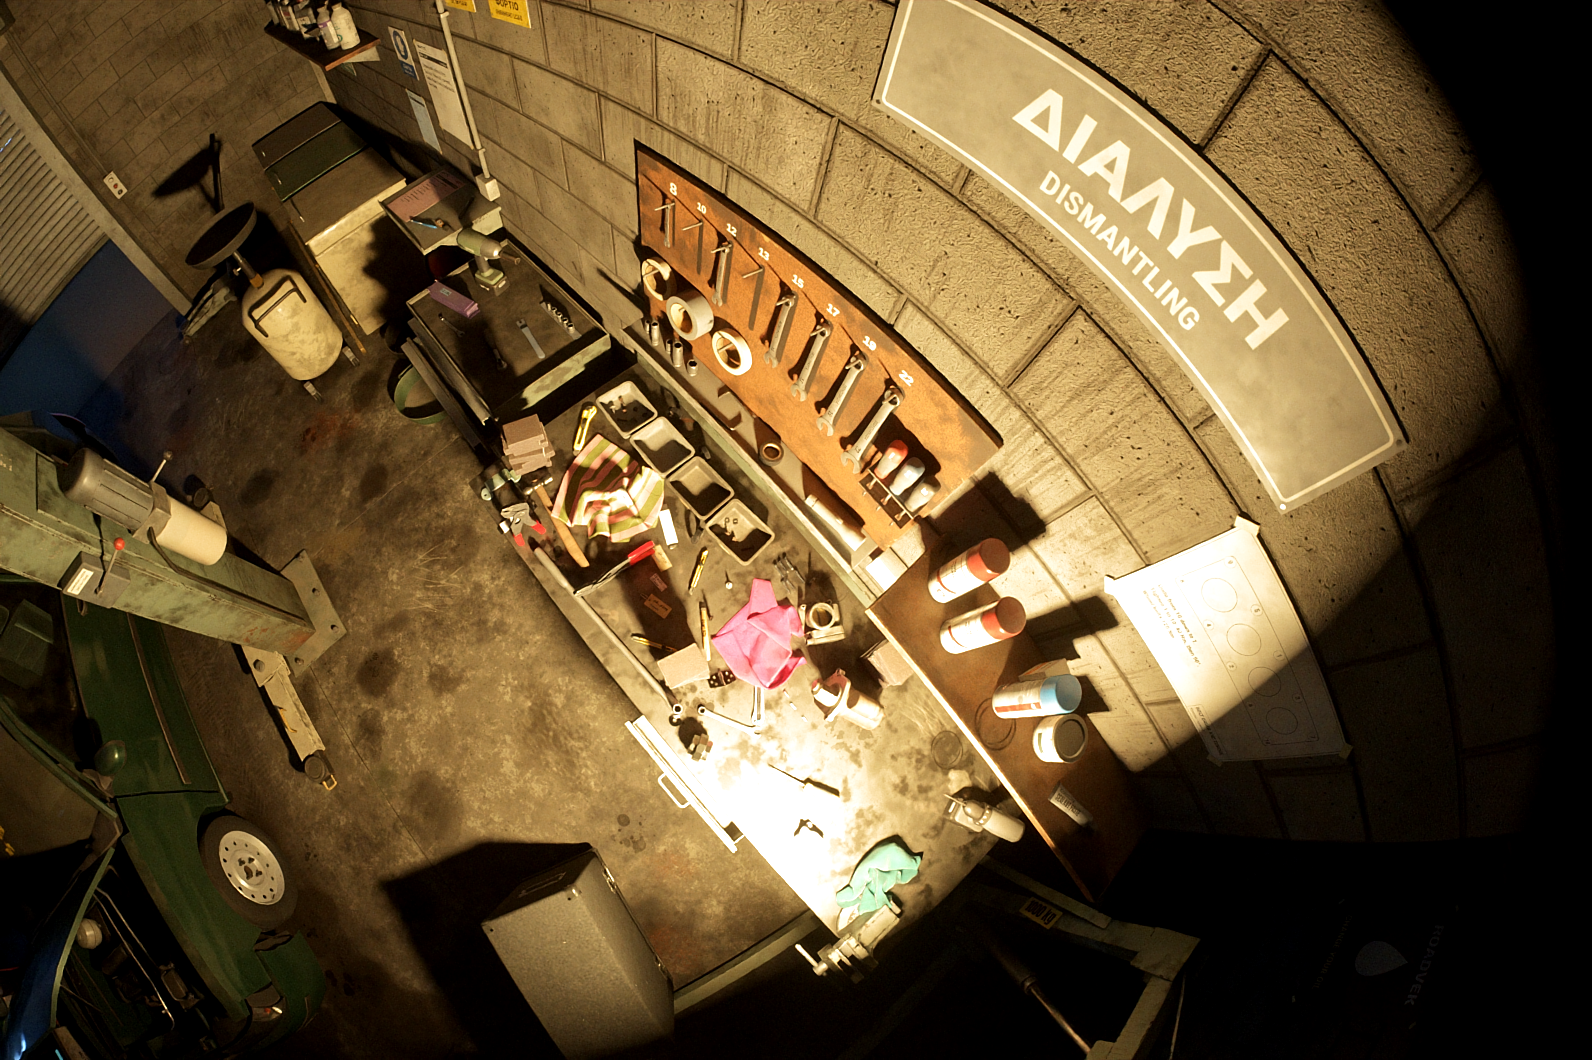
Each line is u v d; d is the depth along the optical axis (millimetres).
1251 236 246
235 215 1745
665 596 1518
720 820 1473
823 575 1536
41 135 983
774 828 1353
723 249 946
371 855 2105
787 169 711
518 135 1260
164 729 1734
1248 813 565
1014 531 841
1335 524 296
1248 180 214
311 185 2160
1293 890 1115
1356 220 131
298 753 2108
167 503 1342
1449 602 152
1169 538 550
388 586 2444
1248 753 534
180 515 1396
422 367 1837
